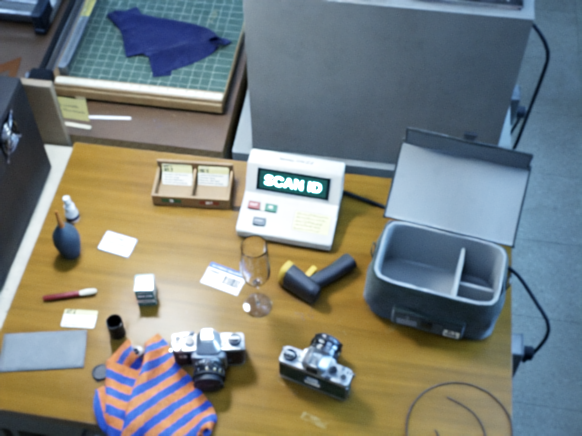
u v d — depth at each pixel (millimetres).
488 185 1719
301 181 1853
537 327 2733
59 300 1783
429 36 1663
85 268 1829
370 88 1800
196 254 1844
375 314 1747
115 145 2067
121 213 1915
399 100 1814
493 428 1596
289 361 1608
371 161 1987
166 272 1819
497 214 1710
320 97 1846
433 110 1821
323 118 1897
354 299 1769
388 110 1844
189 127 2066
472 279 1779
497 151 1679
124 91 2074
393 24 1654
